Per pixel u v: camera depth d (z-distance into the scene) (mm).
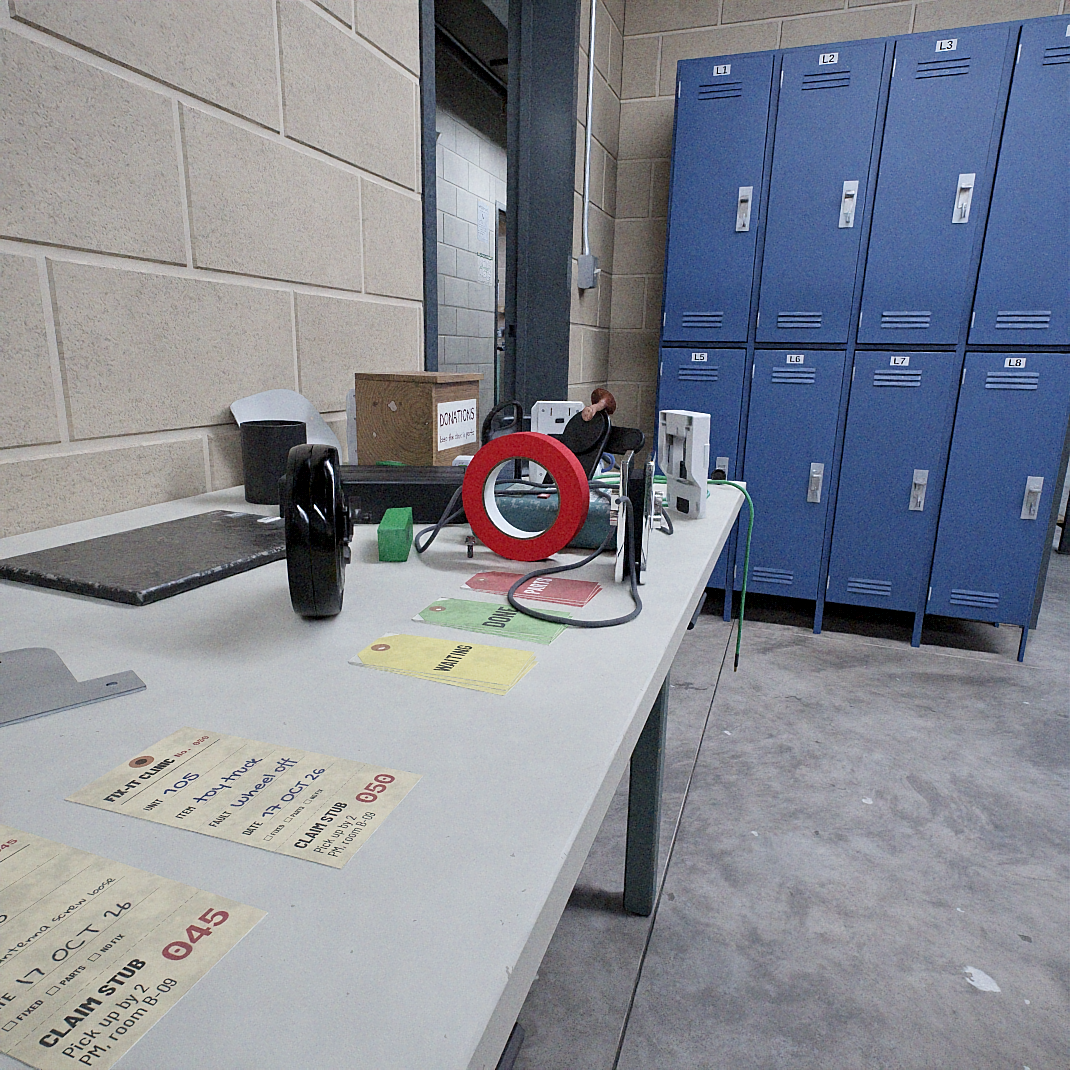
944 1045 1082
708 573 769
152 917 271
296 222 1157
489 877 294
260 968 251
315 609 536
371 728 406
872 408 2408
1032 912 1343
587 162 2476
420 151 1486
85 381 848
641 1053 1052
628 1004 1130
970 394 2313
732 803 1628
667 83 2757
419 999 240
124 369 893
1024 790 1716
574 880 328
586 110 2454
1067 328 2201
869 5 2517
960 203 2216
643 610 601
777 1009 1127
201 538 738
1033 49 2098
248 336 1082
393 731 403
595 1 2372
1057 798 1690
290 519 502
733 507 1020
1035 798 1687
